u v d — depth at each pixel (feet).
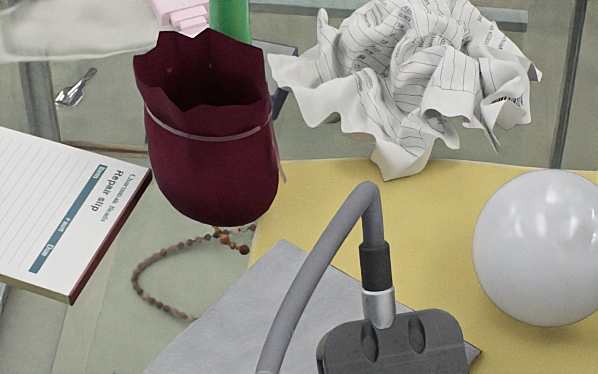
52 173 2.760
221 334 2.489
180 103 2.696
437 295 2.560
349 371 1.596
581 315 2.386
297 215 2.702
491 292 2.413
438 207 2.705
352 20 2.897
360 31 2.850
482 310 2.534
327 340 1.601
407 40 2.820
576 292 2.339
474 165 2.776
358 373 1.596
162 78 2.619
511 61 2.897
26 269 2.598
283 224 2.687
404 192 2.733
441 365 1.603
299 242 2.655
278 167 2.572
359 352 1.600
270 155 2.577
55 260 2.610
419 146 2.781
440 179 2.754
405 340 1.605
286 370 2.433
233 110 2.458
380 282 1.592
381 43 2.864
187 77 2.650
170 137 2.558
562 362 2.448
